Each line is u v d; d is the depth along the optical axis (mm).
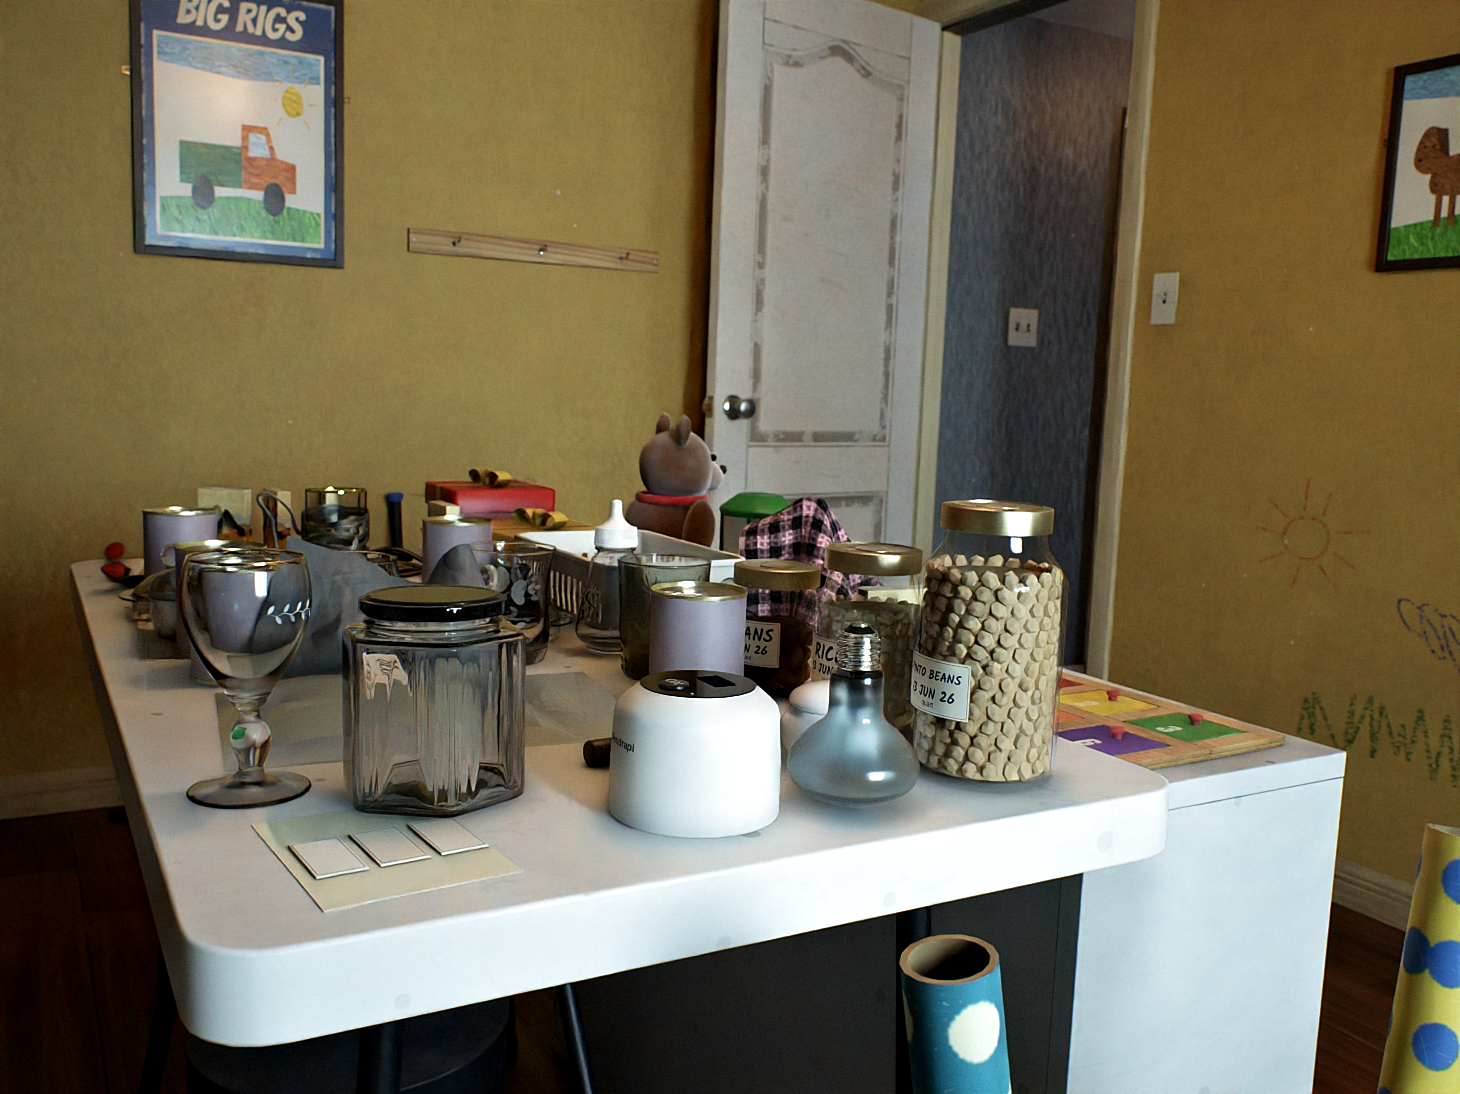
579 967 619
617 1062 1680
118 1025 1900
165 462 2811
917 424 3692
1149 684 2967
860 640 742
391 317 3015
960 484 3938
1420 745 2397
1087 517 4225
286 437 2931
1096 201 4068
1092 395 4166
